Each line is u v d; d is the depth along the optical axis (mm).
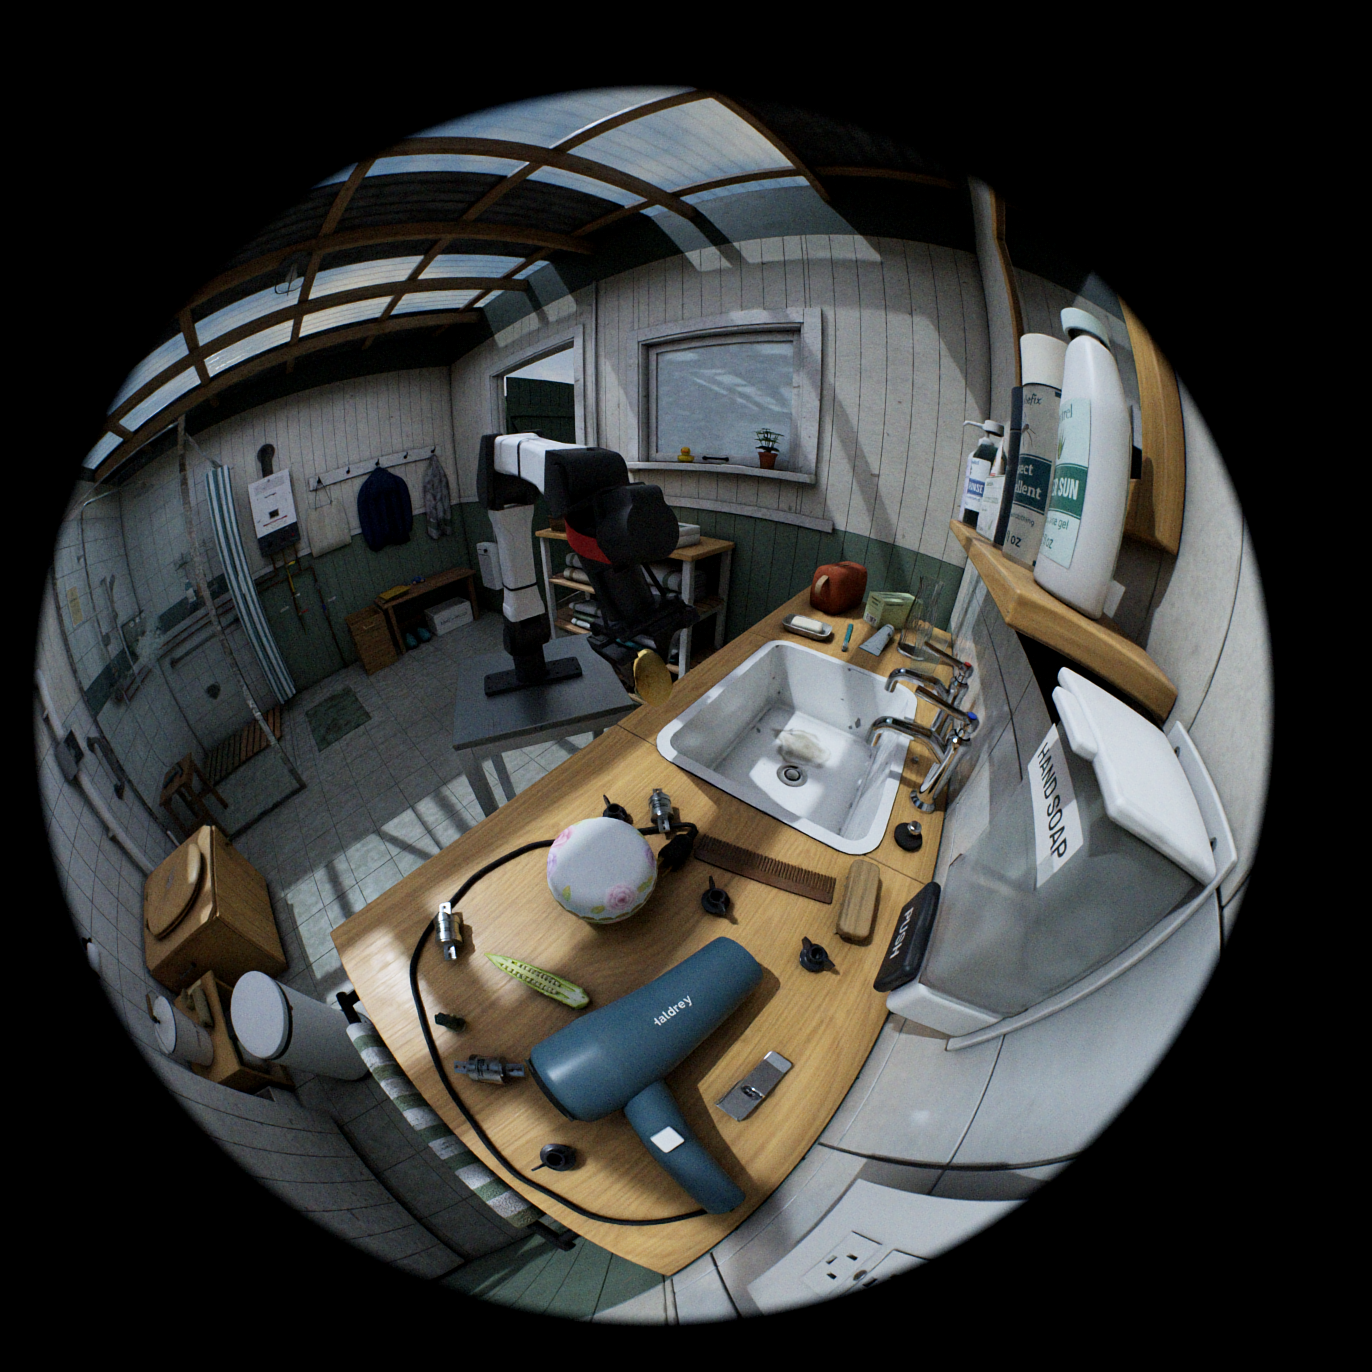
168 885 401
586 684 727
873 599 925
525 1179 118
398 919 322
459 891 359
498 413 2041
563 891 303
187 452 641
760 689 830
